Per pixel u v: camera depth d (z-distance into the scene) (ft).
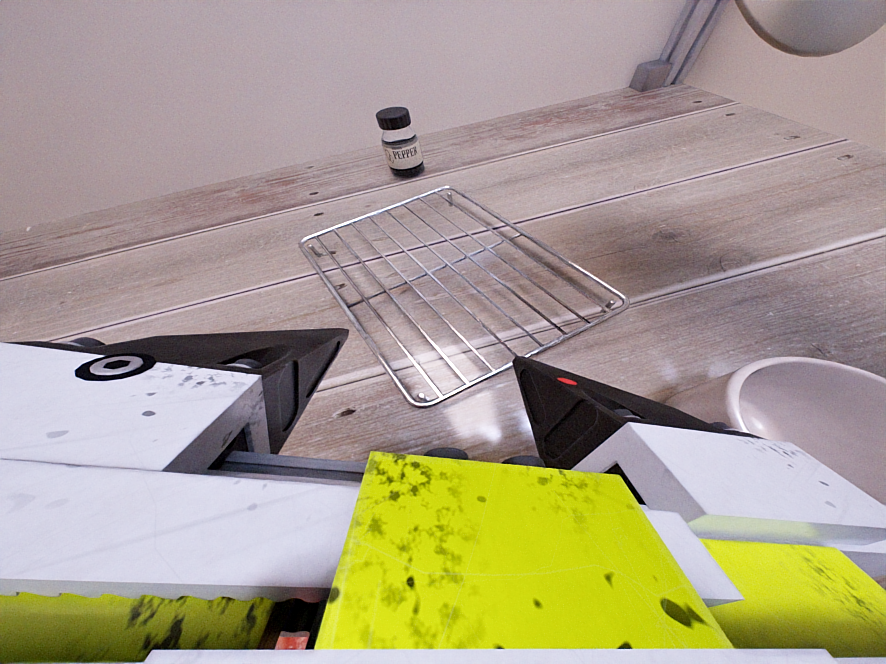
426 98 1.439
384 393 0.773
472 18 1.208
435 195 1.262
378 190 1.333
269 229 1.252
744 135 1.265
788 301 0.797
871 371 0.674
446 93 1.442
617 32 1.395
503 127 1.547
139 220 1.412
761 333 0.754
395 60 1.269
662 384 0.709
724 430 0.222
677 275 0.886
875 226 0.910
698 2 1.335
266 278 1.078
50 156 1.257
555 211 1.116
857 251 0.865
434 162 1.420
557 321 0.840
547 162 1.312
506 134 1.500
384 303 0.949
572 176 1.232
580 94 1.627
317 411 0.765
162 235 1.316
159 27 1.011
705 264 0.898
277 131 1.399
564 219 1.084
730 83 1.429
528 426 0.687
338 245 1.141
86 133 1.219
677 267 0.903
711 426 0.227
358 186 1.371
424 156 1.463
